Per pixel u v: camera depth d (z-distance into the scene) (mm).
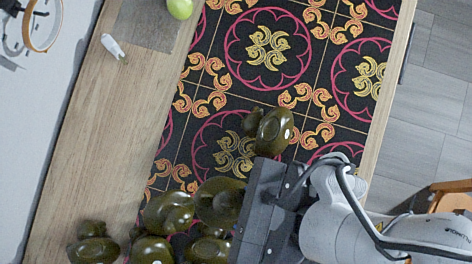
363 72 1014
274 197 615
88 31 1039
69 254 921
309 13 1026
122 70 1017
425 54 1835
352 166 658
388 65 1016
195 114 1007
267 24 1024
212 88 1012
